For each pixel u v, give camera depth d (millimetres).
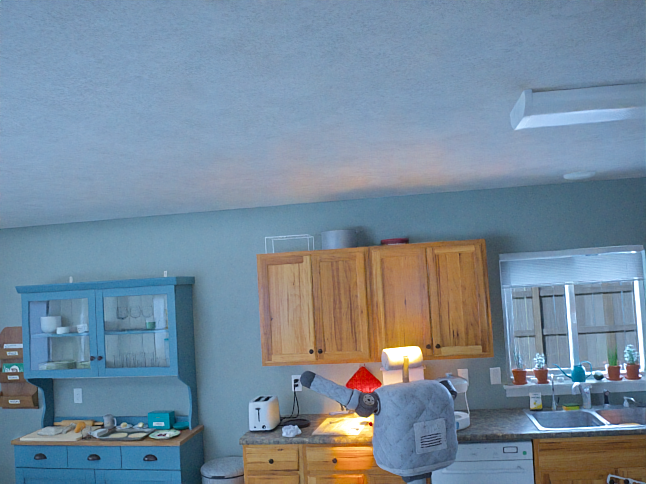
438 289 3688
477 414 3771
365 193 3880
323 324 3789
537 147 2714
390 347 3715
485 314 3626
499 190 3972
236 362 4197
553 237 3897
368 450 3393
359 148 2536
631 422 3597
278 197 3830
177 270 4309
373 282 3769
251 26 1271
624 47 1501
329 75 1610
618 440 3181
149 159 2499
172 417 4164
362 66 1555
